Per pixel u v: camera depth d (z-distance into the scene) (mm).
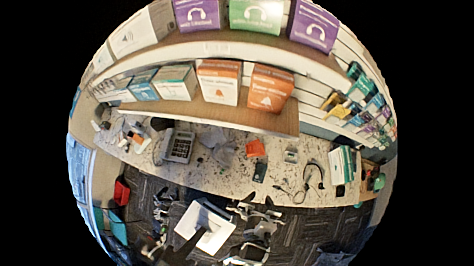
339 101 387
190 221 1016
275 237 1331
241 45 173
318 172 727
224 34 191
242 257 196
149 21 121
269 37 188
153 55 199
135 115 897
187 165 758
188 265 352
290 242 1284
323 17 75
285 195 691
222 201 1515
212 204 1389
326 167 735
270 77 326
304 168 730
